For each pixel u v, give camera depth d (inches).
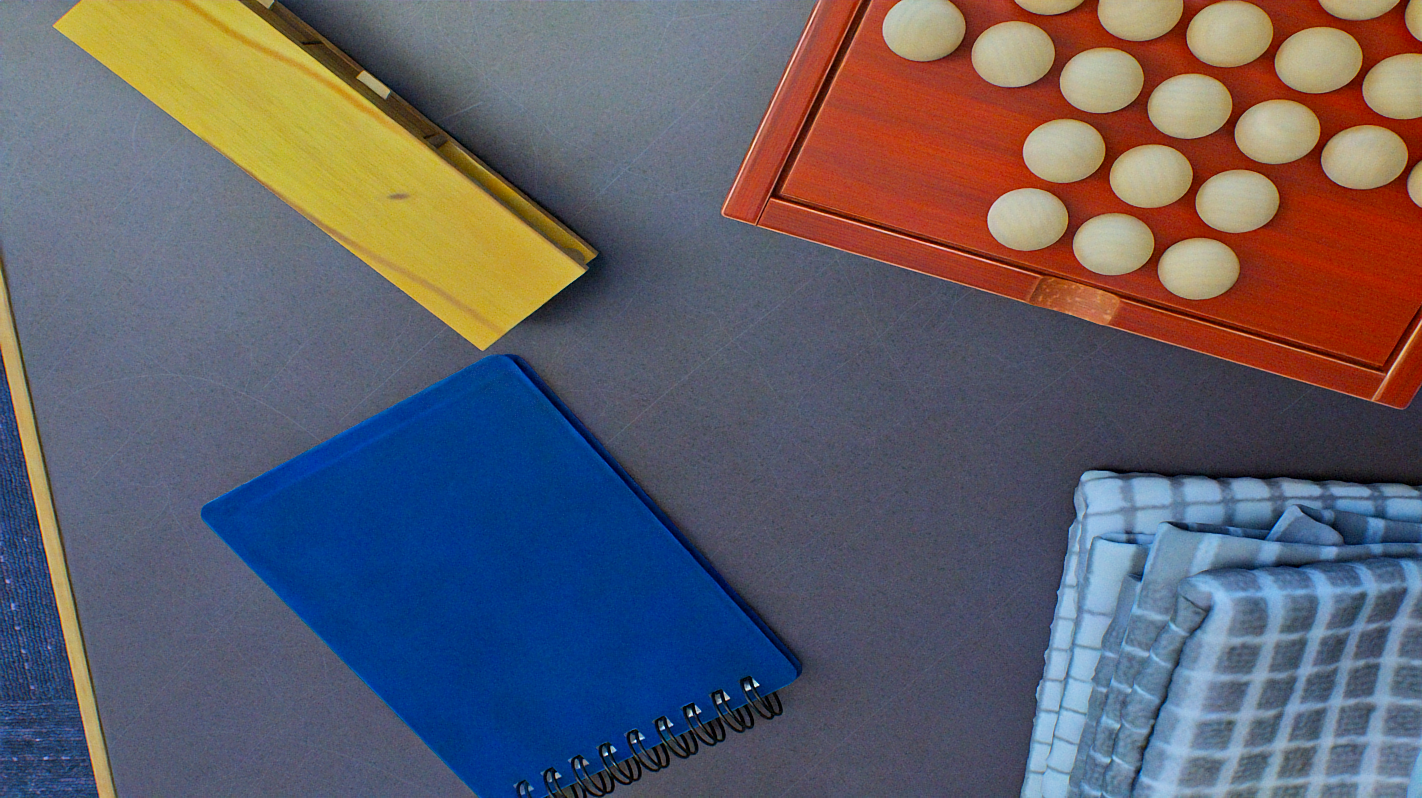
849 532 15.59
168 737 16.67
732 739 16.40
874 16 12.95
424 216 13.39
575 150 14.48
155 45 13.02
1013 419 15.14
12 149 14.70
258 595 16.09
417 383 15.28
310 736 16.60
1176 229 13.41
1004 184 13.35
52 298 15.15
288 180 13.32
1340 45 12.35
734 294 14.86
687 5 14.02
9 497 54.39
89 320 15.21
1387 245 13.38
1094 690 14.39
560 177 14.57
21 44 14.38
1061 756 15.10
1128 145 13.20
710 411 15.24
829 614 15.89
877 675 16.09
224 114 13.17
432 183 13.30
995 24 12.93
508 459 15.24
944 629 15.89
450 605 15.73
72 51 14.38
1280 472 15.20
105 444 15.62
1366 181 12.72
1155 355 14.88
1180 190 12.81
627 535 15.41
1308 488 14.55
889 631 15.92
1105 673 14.21
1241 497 14.54
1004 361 14.96
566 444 15.16
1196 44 12.53
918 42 12.47
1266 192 12.77
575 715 16.03
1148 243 12.98
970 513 15.47
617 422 15.32
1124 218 13.00
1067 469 15.28
